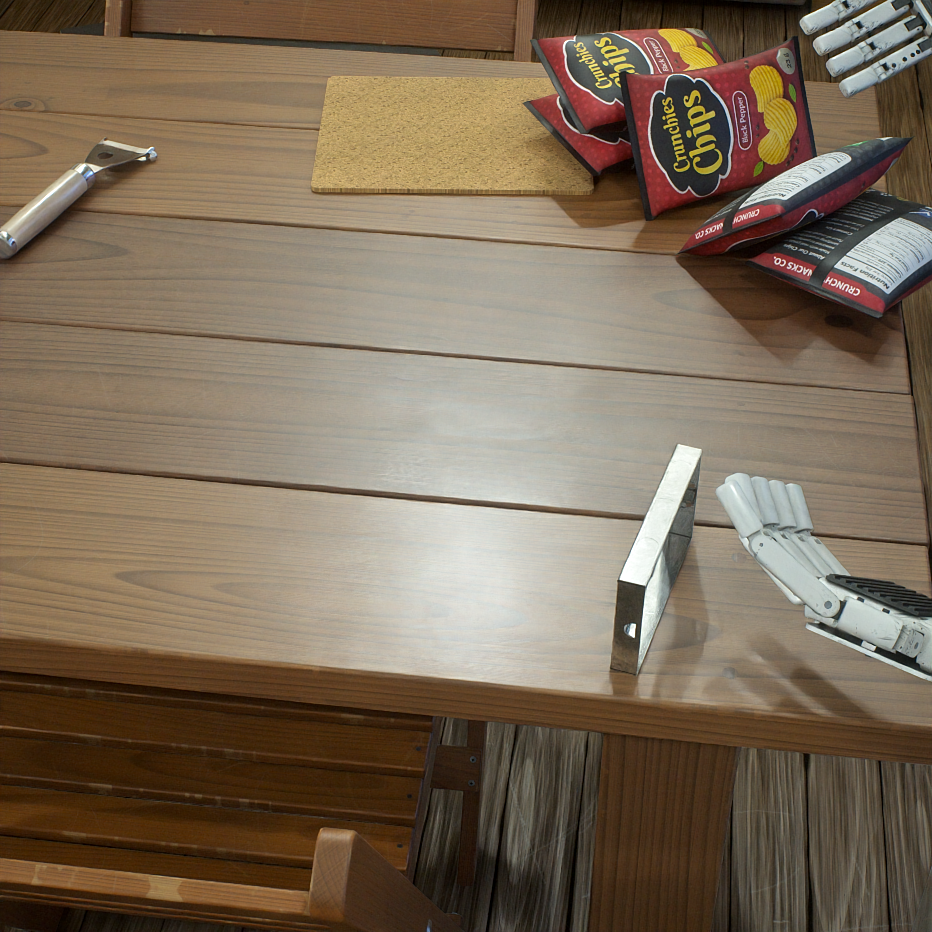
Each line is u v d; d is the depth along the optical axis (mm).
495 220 1405
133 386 1226
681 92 1381
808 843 1869
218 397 1217
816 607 875
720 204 1428
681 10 3526
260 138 1511
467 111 1543
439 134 1510
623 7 3535
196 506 1125
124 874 874
